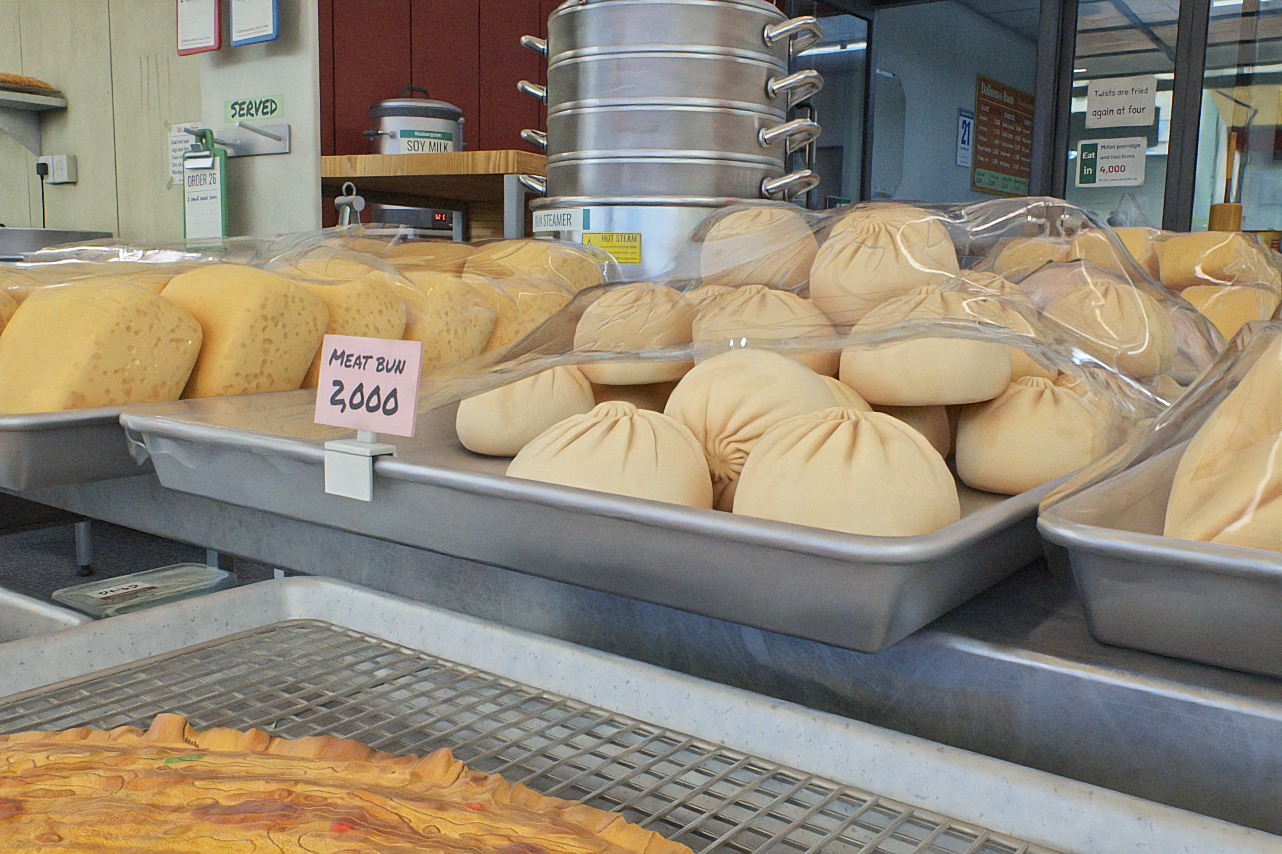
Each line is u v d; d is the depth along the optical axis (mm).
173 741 300
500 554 409
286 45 1228
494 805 268
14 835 245
